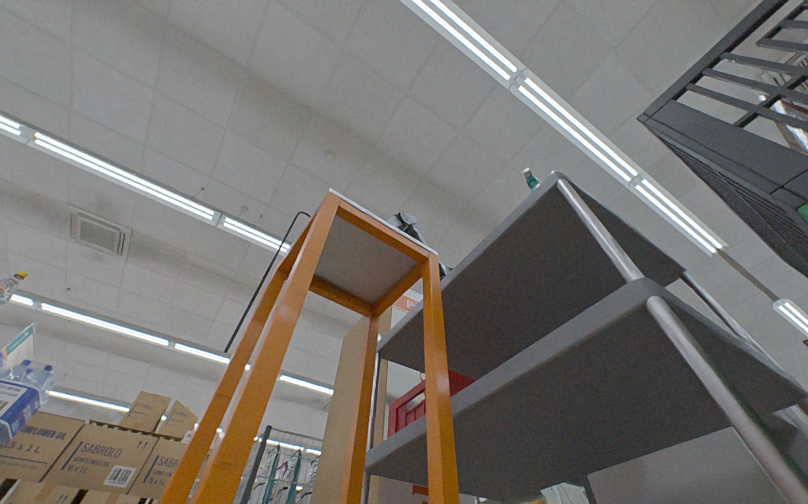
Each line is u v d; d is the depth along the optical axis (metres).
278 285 0.860
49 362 5.387
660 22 2.491
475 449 0.771
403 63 2.658
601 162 2.868
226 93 2.797
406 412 0.933
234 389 0.639
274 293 0.837
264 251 3.906
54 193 3.405
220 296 4.399
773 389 0.597
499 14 2.456
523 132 3.017
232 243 3.826
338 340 5.033
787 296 4.438
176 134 3.017
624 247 0.843
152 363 5.425
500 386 0.595
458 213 3.575
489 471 0.866
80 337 4.960
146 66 2.665
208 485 0.316
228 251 3.903
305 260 0.586
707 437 0.838
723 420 0.677
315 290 0.949
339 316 4.672
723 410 0.336
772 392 0.604
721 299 4.472
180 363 5.418
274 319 0.474
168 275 4.151
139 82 2.745
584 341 0.502
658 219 3.634
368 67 2.679
